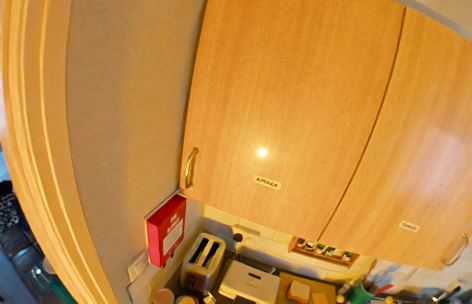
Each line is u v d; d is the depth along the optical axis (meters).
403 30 0.312
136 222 0.486
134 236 0.489
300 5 0.372
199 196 0.636
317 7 0.362
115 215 0.395
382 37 0.337
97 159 0.311
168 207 0.594
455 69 0.286
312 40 0.393
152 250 0.565
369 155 0.433
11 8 0.111
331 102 0.426
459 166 0.346
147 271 0.594
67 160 0.233
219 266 0.836
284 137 0.489
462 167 0.342
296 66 0.425
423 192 0.405
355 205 0.484
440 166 0.369
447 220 0.394
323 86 0.420
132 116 0.372
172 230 0.611
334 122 0.438
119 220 0.413
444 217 0.396
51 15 0.138
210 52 0.474
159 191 0.569
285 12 0.388
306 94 0.439
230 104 0.505
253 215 0.595
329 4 0.351
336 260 0.859
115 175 0.369
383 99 0.387
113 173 0.362
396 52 0.341
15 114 0.161
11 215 1.086
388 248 0.488
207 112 0.531
